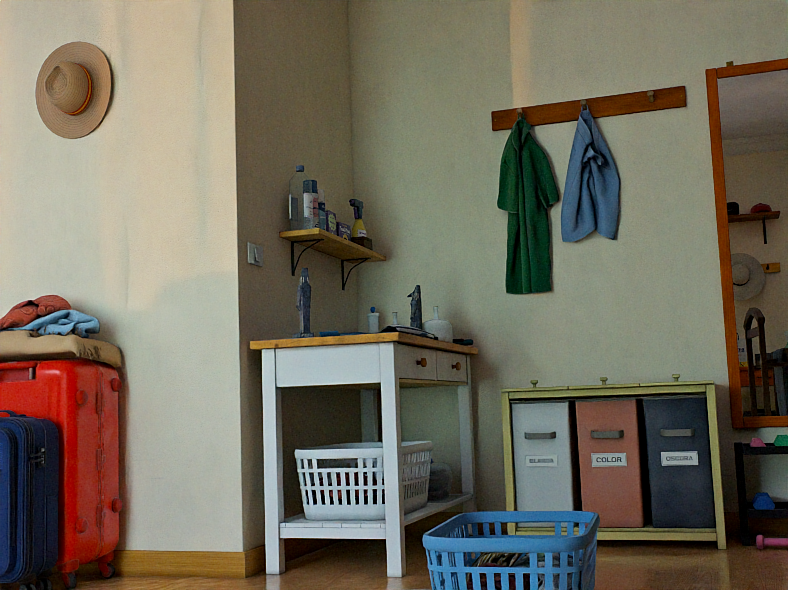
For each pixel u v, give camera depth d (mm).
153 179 3500
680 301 4001
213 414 3328
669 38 4121
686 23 4104
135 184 3522
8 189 3706
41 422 3051
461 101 4396
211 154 3432
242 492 3270
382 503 3373
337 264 4259
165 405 3392
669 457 3579
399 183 4454
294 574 3257
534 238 4150
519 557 2706
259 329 3480
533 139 4223
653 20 4151
